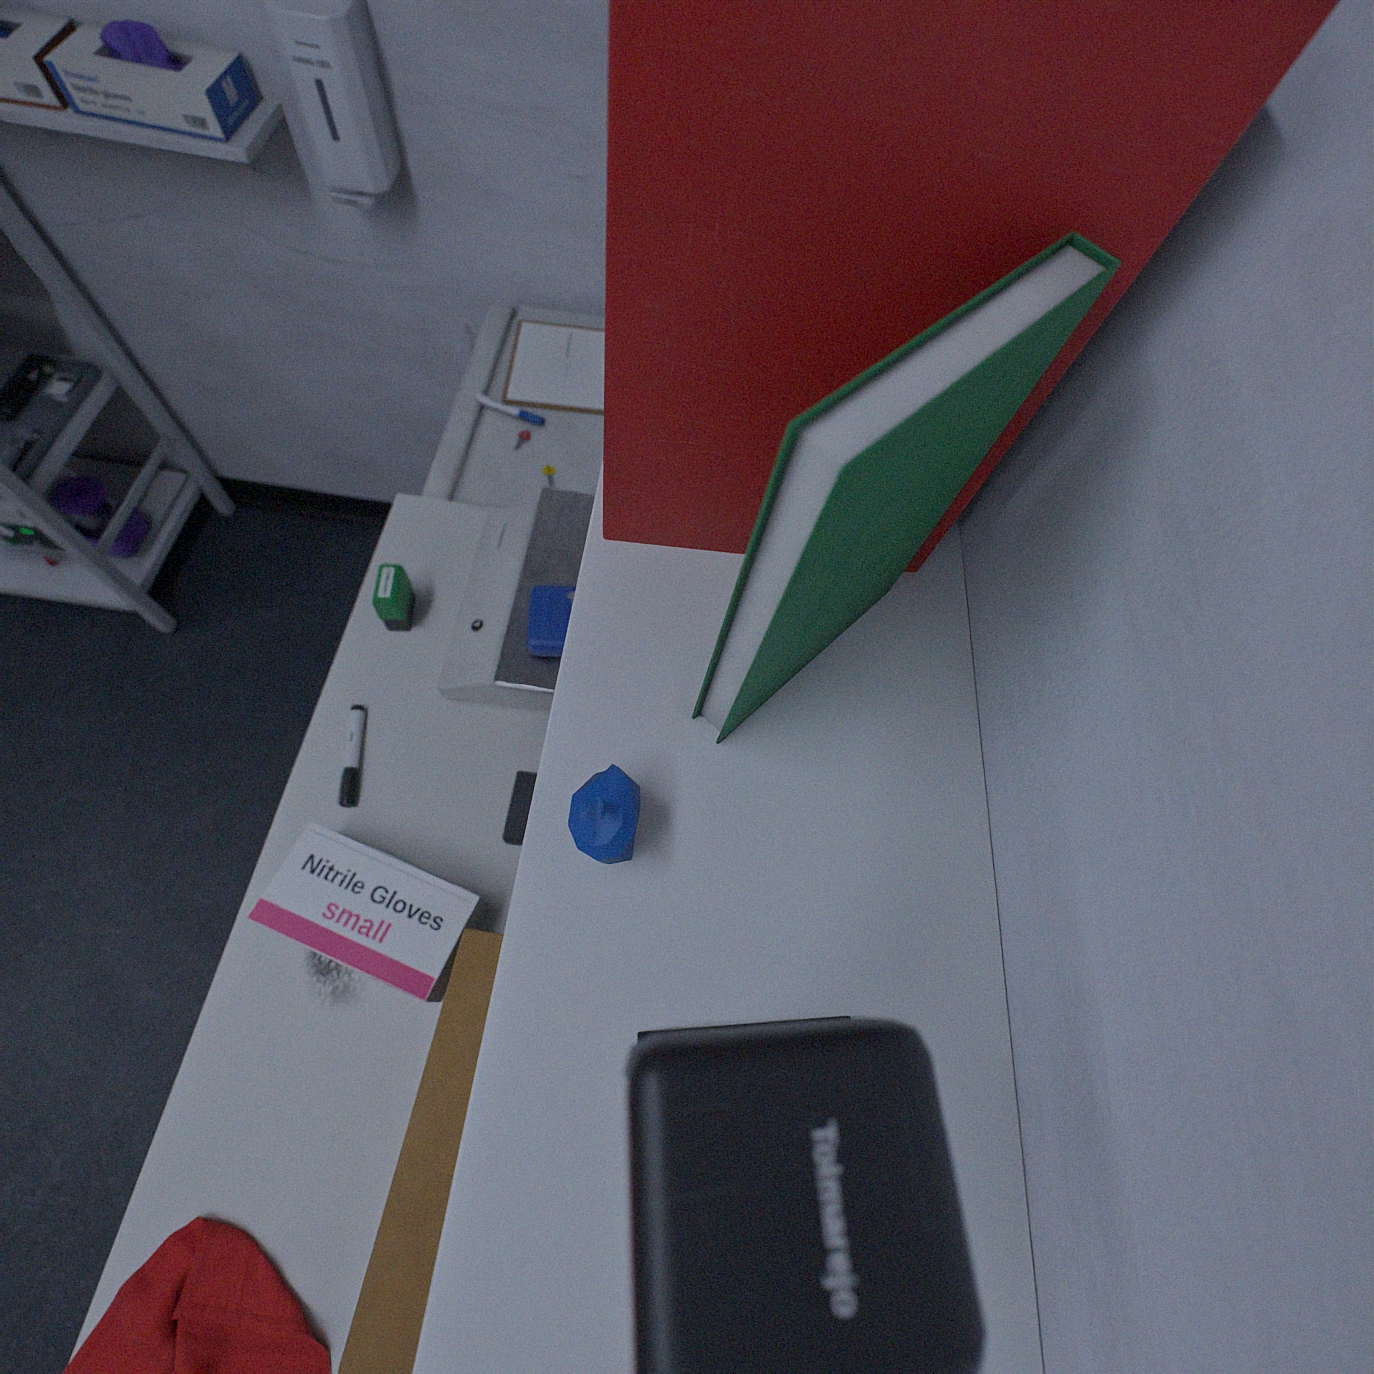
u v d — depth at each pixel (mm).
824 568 254
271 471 1960
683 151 236
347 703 910
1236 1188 210
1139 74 210
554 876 342
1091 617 318
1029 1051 318
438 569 1015
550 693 838
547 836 350
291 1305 637
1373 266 208
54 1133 1382
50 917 1549
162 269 1417
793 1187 137
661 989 325
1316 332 224
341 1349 636
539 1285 273
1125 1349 241
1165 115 220
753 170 240
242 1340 629
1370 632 194
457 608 990
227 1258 646
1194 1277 219
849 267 269
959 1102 317
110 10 1033
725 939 338
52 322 1570
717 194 248
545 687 836
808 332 296
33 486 1441
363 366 1585
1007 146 230
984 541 435
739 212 253
